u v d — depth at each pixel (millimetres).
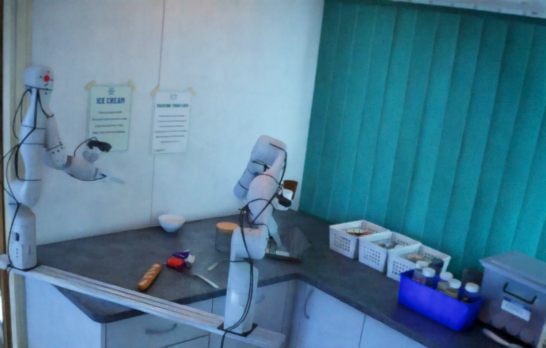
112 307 2184
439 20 2542
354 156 3137
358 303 2407
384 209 3060
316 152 3330
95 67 2486
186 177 3001
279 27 2954
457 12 2472
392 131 2909
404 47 2734
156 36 2589
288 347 2822
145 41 2569
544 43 2208
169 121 2809
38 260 2511
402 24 2702
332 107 3157
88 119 2565
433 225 2837
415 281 2332
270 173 2059
